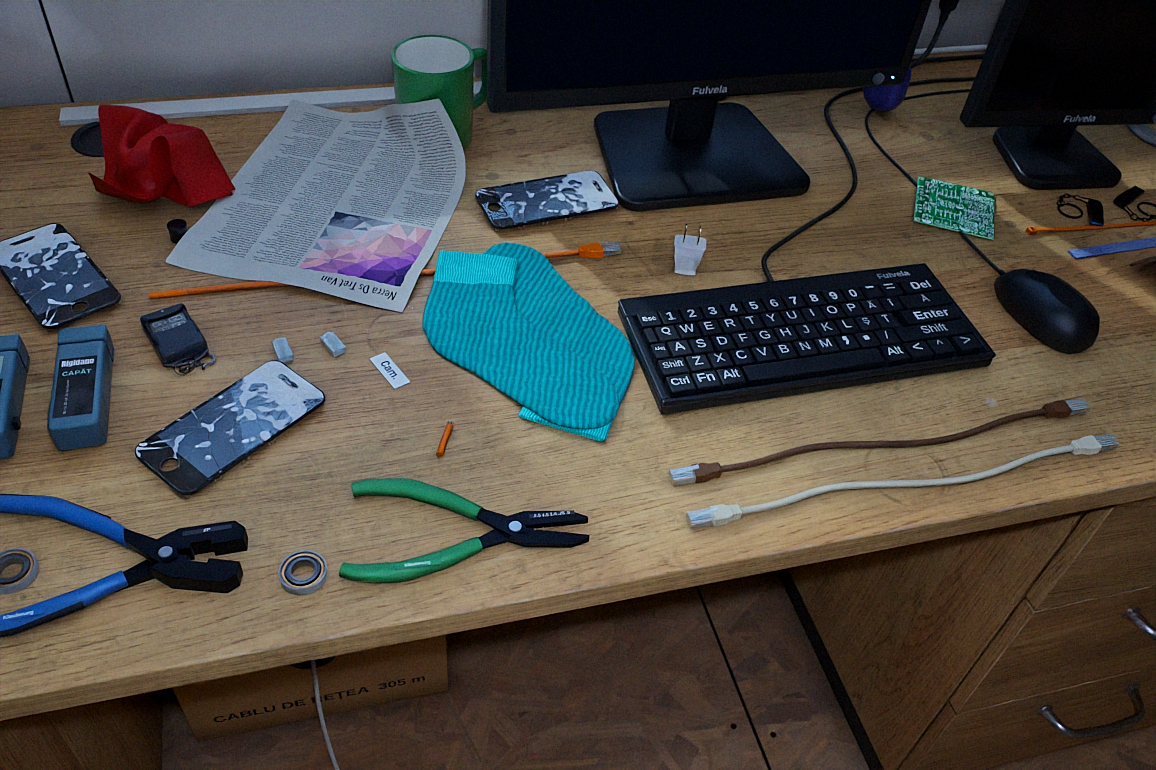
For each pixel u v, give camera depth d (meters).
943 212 1.005
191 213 0.914
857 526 0.722
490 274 0.872
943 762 1.262
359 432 0.748
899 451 0.777
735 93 0.987
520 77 0.912
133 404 0.749
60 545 0.659
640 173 0.996
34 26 0.977
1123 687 1.235
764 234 0.961
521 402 0.774
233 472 0.712
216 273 0.859
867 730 1.355
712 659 1.475
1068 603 0.995
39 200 0.910
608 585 0.672
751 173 1.011
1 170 0.937
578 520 0.696
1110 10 0.956
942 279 0.933
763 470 0.753
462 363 0.801
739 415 0.791
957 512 0.739
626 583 0.676
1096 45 0.982
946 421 0.804
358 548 0.676
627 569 0.681
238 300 0.838
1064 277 0.950
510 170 1.003
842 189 1.026
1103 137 1.142
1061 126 1.079
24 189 0.920
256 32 1.038
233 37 1.036
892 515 0.732
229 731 1.329
